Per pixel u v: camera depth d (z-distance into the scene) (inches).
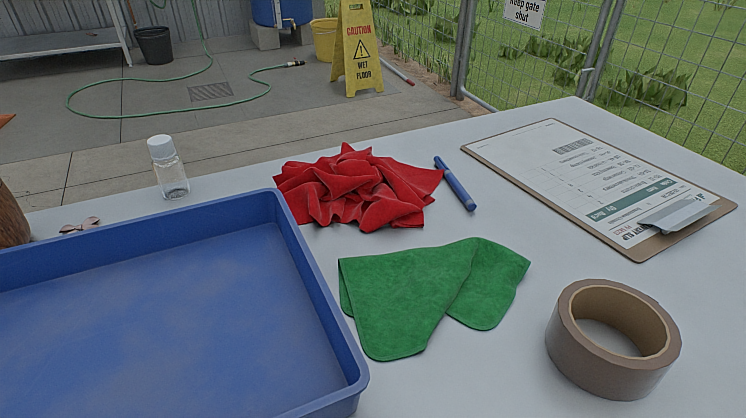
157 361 15.57
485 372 15.33
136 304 17.69
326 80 130.94
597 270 19.37
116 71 137.63
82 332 16.59
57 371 15.26
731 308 17.62
